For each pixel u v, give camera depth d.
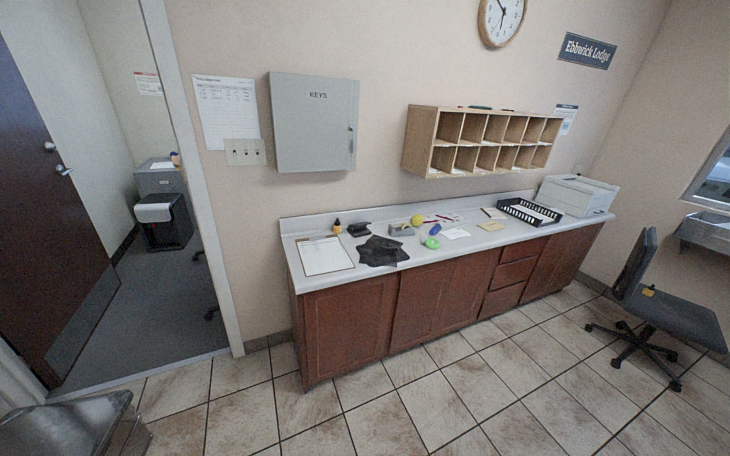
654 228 1.702
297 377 1.526
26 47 1.655
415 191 1.619
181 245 2.575
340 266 1.134
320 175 1.307
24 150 1.359
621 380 1.659
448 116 1.306
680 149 1.871
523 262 1.751
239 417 1.321
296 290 1.006
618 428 1.404
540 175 2.101
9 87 1.324
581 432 1.373
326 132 1.137
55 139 1.794
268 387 1.463
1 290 1.141
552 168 2.127
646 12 1.763
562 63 1.652
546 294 2.375
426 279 1.385
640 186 2.090
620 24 1.711
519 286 1.896
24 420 0.966
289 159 1.122
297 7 0.968
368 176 1.428
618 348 1.885
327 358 1.334
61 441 0.919
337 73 1.128
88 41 2.377
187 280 2.199
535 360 1.746
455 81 1.388
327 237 1.354
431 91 1.355
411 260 1.227
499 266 1.646
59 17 2.019
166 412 1.318
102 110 2.449
